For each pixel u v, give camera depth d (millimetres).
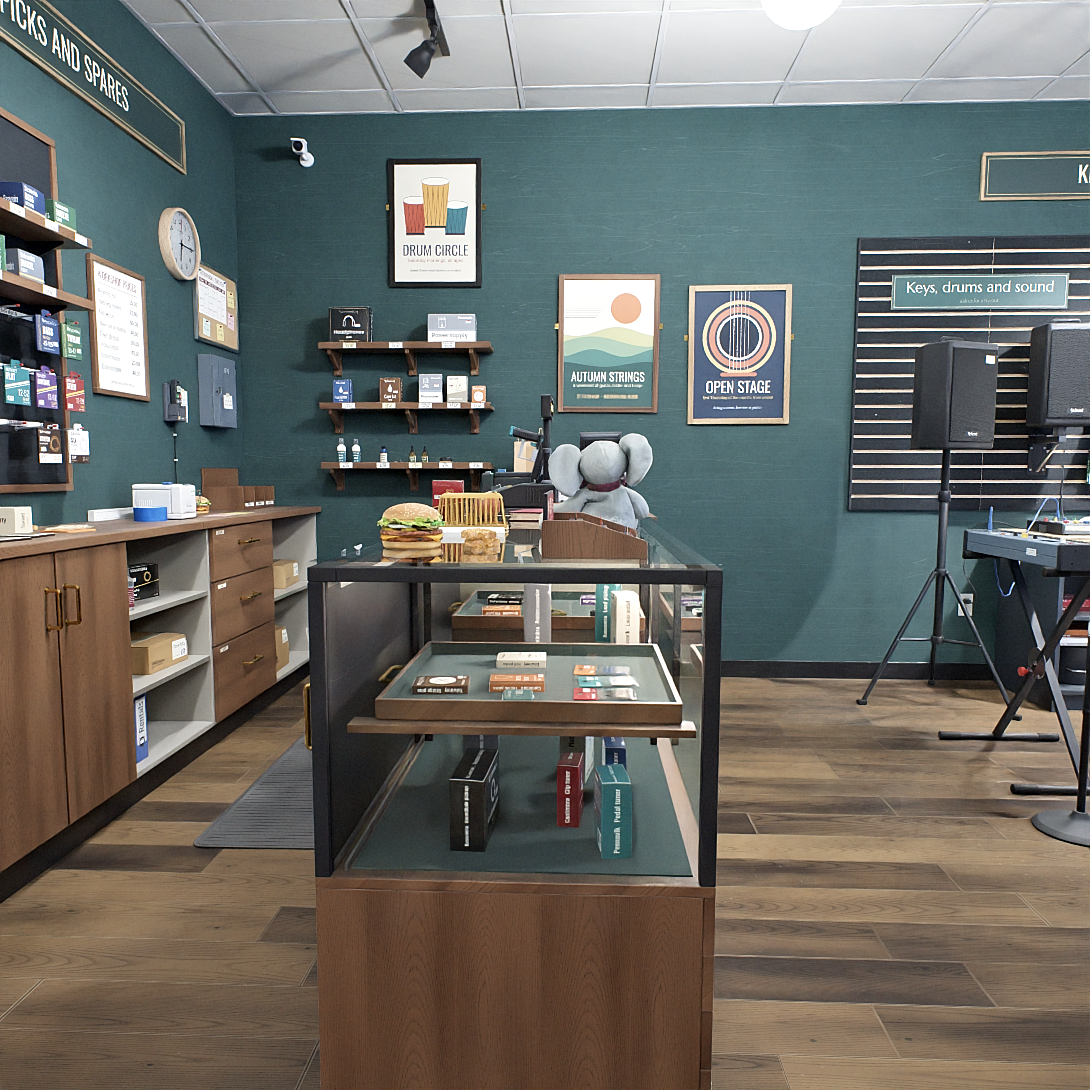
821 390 4270
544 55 3652
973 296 4165
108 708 2477
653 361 4274
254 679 3583
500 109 4188
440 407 4191
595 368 4303
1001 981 1779
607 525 1518
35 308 2685
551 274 4277
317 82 3908
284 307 4357
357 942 1273
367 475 4423
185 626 3195
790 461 4313
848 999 1718
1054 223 4139
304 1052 1558
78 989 1747
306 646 4508
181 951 1886
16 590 2071
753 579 4381
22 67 2672
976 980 1783
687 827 1447
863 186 4164
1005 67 3753
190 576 3175
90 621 2384
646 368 4291
